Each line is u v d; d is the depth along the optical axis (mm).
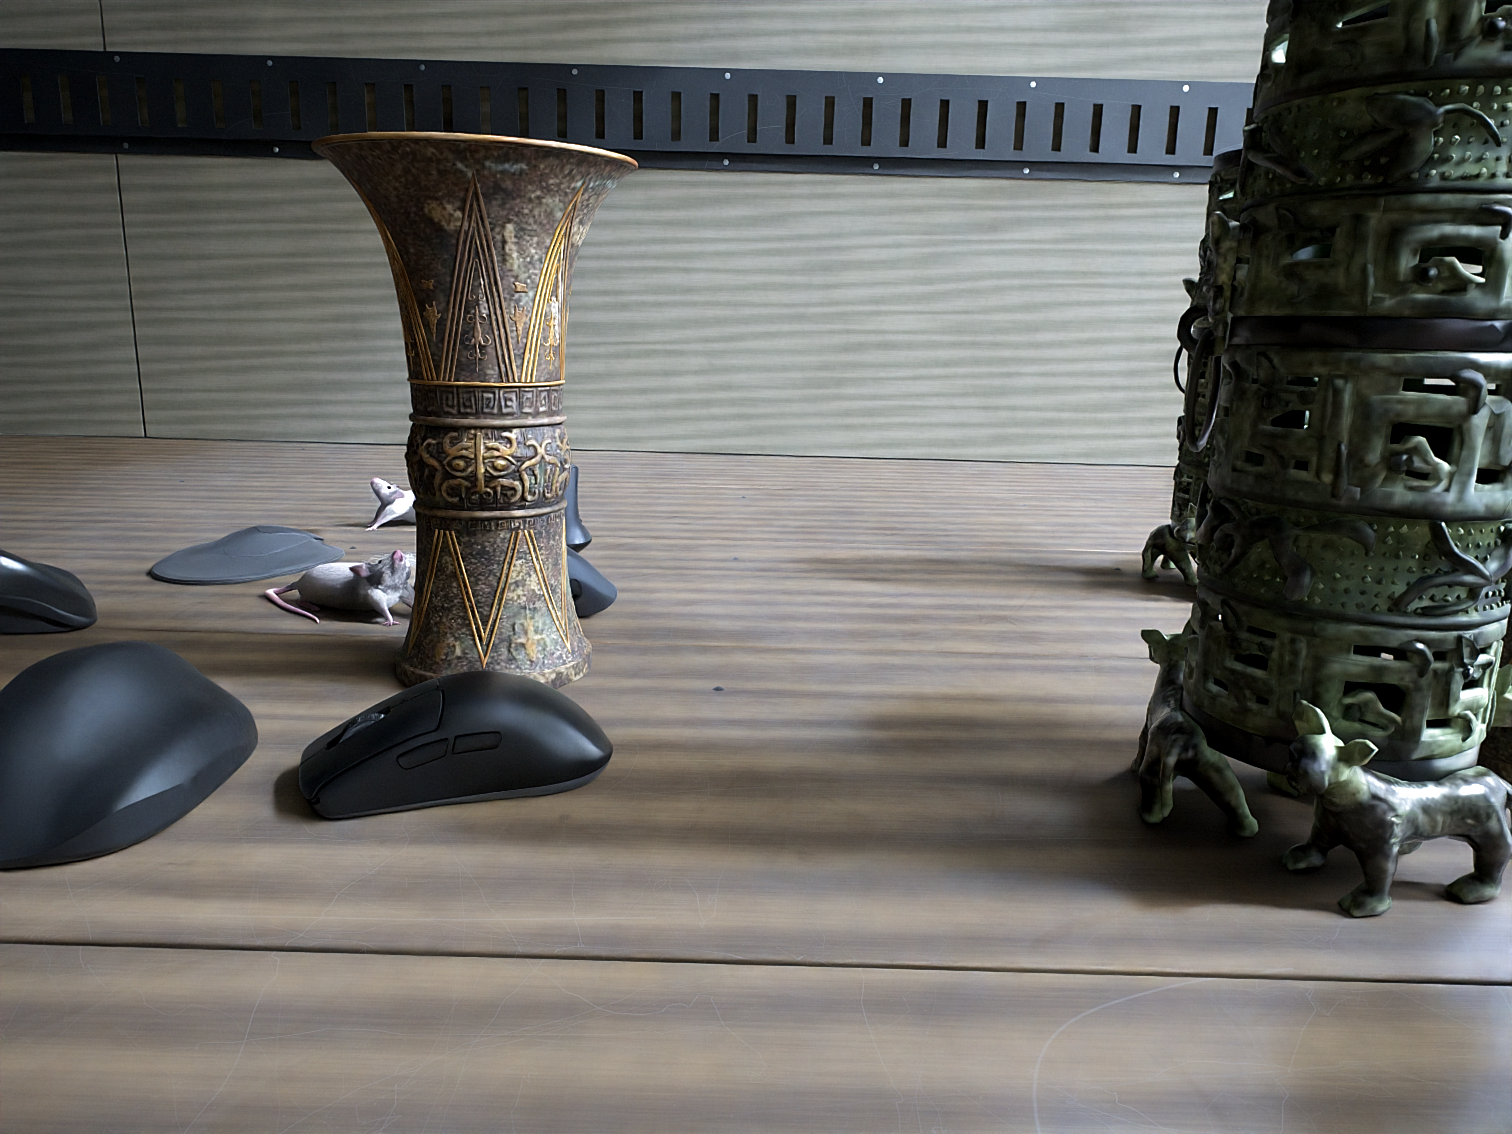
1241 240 366
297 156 1420
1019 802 416
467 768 397
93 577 723
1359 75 314
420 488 512
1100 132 1397
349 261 1454
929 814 403
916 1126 245
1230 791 386
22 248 1453
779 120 1396
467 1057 264
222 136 1405
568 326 1472
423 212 462
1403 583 334
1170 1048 274
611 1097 251
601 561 814
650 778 428
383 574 629
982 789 427
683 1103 250
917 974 303
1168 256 1445
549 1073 259
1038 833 390
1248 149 356
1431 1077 266
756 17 1380
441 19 1383
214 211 1440
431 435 501
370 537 878
